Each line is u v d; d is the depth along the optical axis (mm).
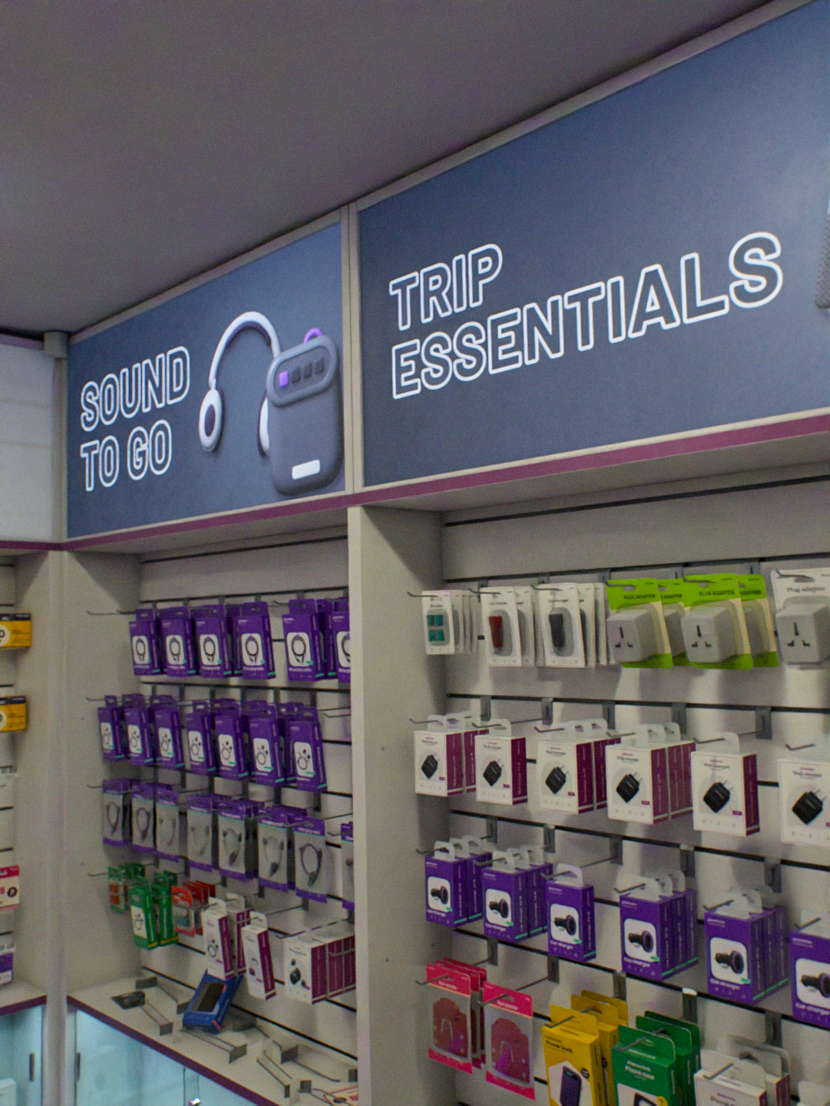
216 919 2361
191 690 2741
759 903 1527
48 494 2825
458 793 1862
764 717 1579
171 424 2453
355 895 1910
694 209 1456
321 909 2323
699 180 1452
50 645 2792
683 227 1468
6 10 1377
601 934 1781
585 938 1631
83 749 2802
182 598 2811
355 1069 2152
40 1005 2711
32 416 2808
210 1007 2465
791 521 1561
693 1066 1561
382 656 1954
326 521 2215
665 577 1715
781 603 1447
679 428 1461
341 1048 2257
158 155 1803
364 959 1886
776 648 1571
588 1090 1614
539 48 1496
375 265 1944
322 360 2048
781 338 1356
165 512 2458
